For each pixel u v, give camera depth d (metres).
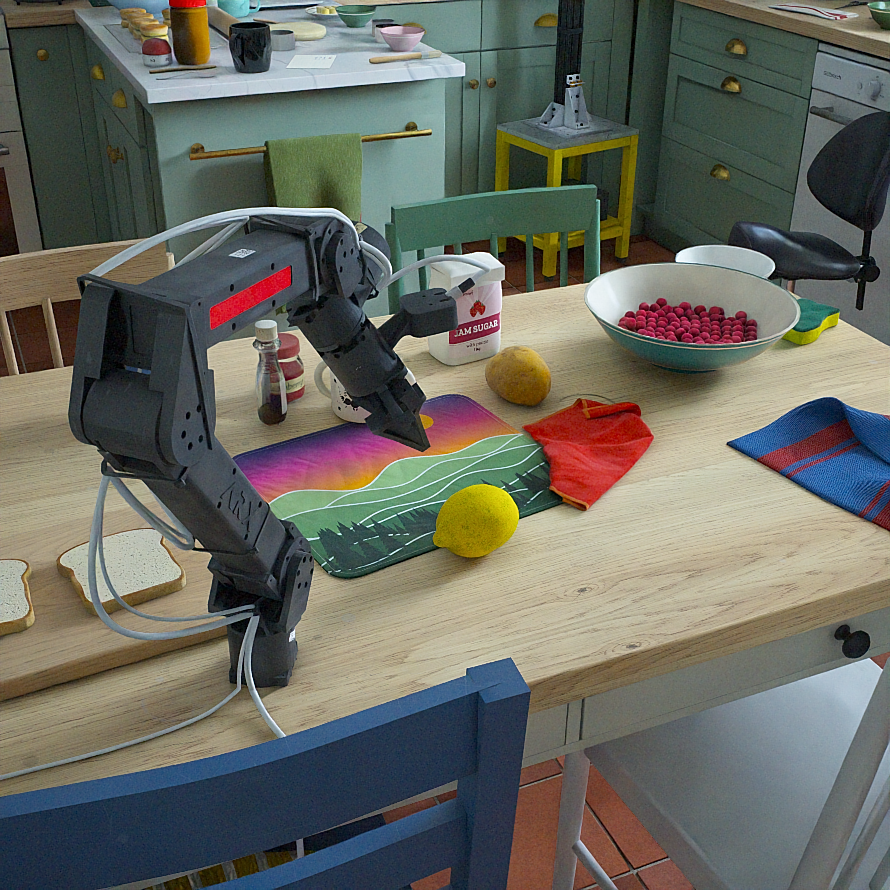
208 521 0.916
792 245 2.865
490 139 4.125
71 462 1.413
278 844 0.776
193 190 2.727
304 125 2.761
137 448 0.805
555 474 1.362
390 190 2.925
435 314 1.079
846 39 3.169
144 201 2.983
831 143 2.942
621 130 3.945
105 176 3.622
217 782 0.731
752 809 1.356
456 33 3.898
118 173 3.394
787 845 1.310
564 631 1.138
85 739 1.005
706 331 1.663
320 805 0.777
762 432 1.483
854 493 1.355
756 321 1.681
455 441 1.459
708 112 3.842
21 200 3.578
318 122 2.771
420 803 1.961
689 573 1.223
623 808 1.955
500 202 1.999
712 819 1.343
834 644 1.295
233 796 0.741
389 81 2.716
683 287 1.766
